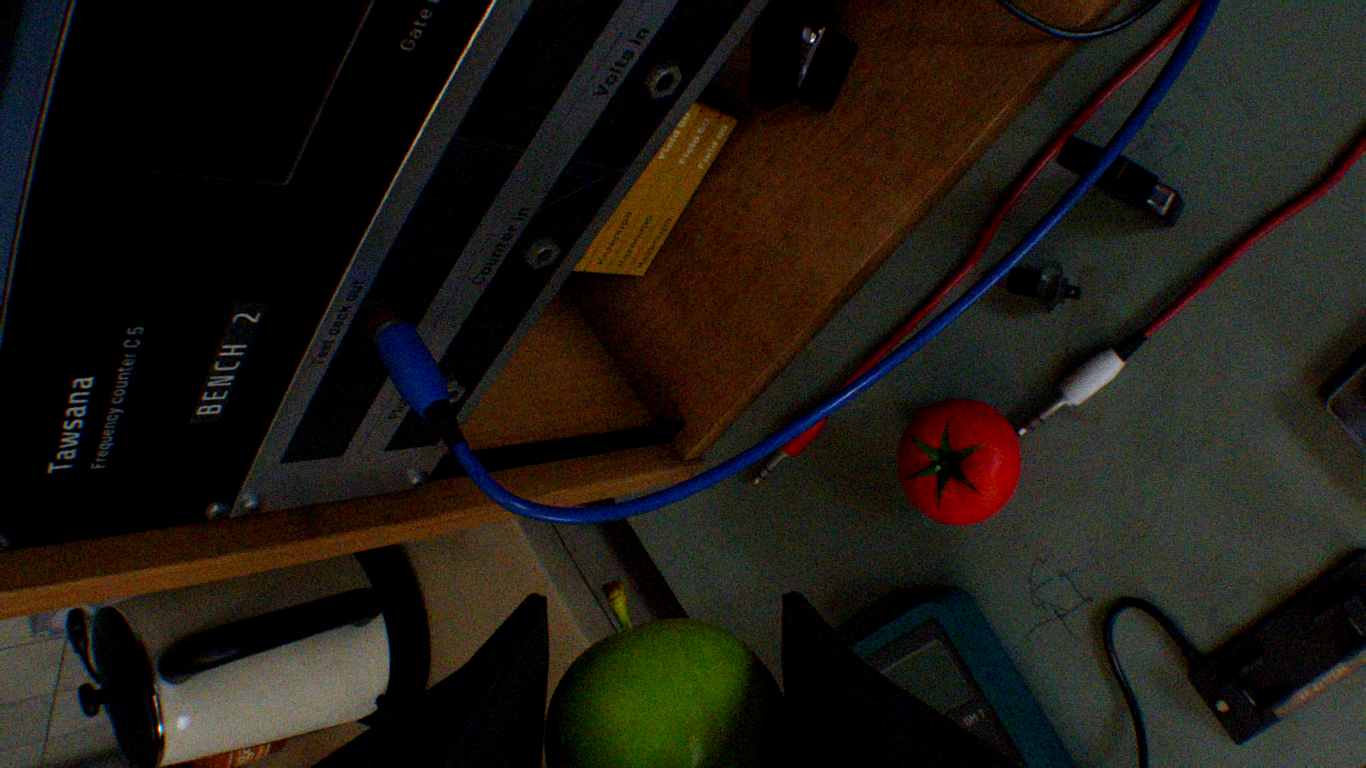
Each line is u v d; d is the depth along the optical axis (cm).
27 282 17.2
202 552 28.0
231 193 19.0
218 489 27.7
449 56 19.7
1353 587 29.4
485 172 23.6
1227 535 33.7
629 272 50.1
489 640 11.6
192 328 21.5
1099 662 37.3
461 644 62.7
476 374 31.7
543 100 22.7
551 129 23.8
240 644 49.1
